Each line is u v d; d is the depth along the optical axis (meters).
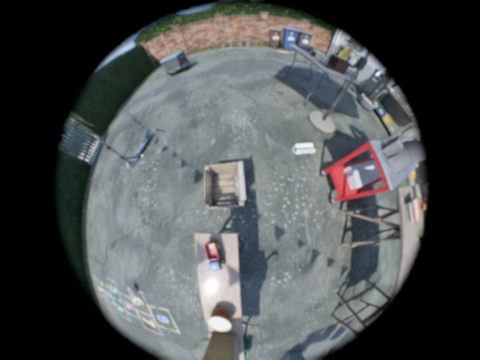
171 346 0.565
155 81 2.178
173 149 1.312
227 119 1.375
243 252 0.983
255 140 1.263
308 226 1.000
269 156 1.203
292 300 0.805
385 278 0.622
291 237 0.988
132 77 2.011
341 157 1.161
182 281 0.917
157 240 1.039
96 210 1.189
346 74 0.679
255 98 1.475
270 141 1.251
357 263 0.815
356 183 0.756
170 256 0.992
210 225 1.061
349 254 0.866
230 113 1.404
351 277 0.778
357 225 0.939
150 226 1.082
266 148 1.230
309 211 1.036
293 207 1.058
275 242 0.988
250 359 0.519
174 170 1.233
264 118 1.349
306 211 1.038
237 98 1.493
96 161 1.524
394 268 0.619
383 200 0.960
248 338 0.675
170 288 0.890
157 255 0.995
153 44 1.718
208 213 1.091
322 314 0.688
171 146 1.329
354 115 1.376
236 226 1.047
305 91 1.529
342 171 0.892
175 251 1.006
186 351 0.554
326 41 1.688
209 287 0.515
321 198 1.058
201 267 0.549
